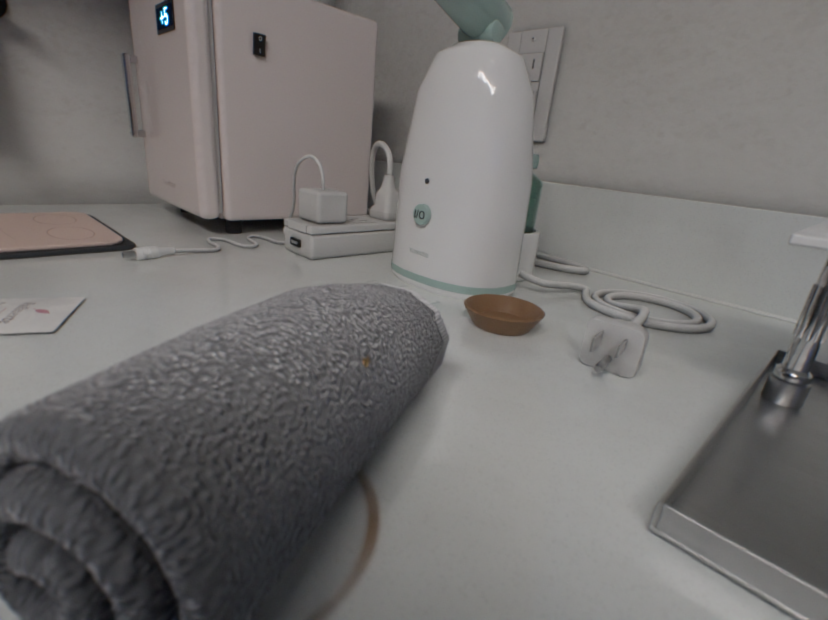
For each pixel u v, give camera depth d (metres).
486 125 0.305
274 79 0.463
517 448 0.174
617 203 0.456
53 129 0.544
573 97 0.480
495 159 0.310
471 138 0.310
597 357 0.248
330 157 0.536
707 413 0.213
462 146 0.313
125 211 0.565
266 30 0.443
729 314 0.376
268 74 0.457
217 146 0.452
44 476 0.078
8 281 0.294
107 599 0.079
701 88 0.397
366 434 0.129
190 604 0.075
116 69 0.567
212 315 0.272
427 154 0.333
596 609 0.113
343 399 0.119
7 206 0.527
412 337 0.168
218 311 0.278
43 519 0.074
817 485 0.164
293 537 0.098
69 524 0.073
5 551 0.085
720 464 0.170
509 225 0.330
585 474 0.163
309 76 0.487
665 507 0.133
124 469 0.074
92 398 0.084
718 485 0.158
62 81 0.536
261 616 0.104
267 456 0.092
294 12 0.456
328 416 0.112
